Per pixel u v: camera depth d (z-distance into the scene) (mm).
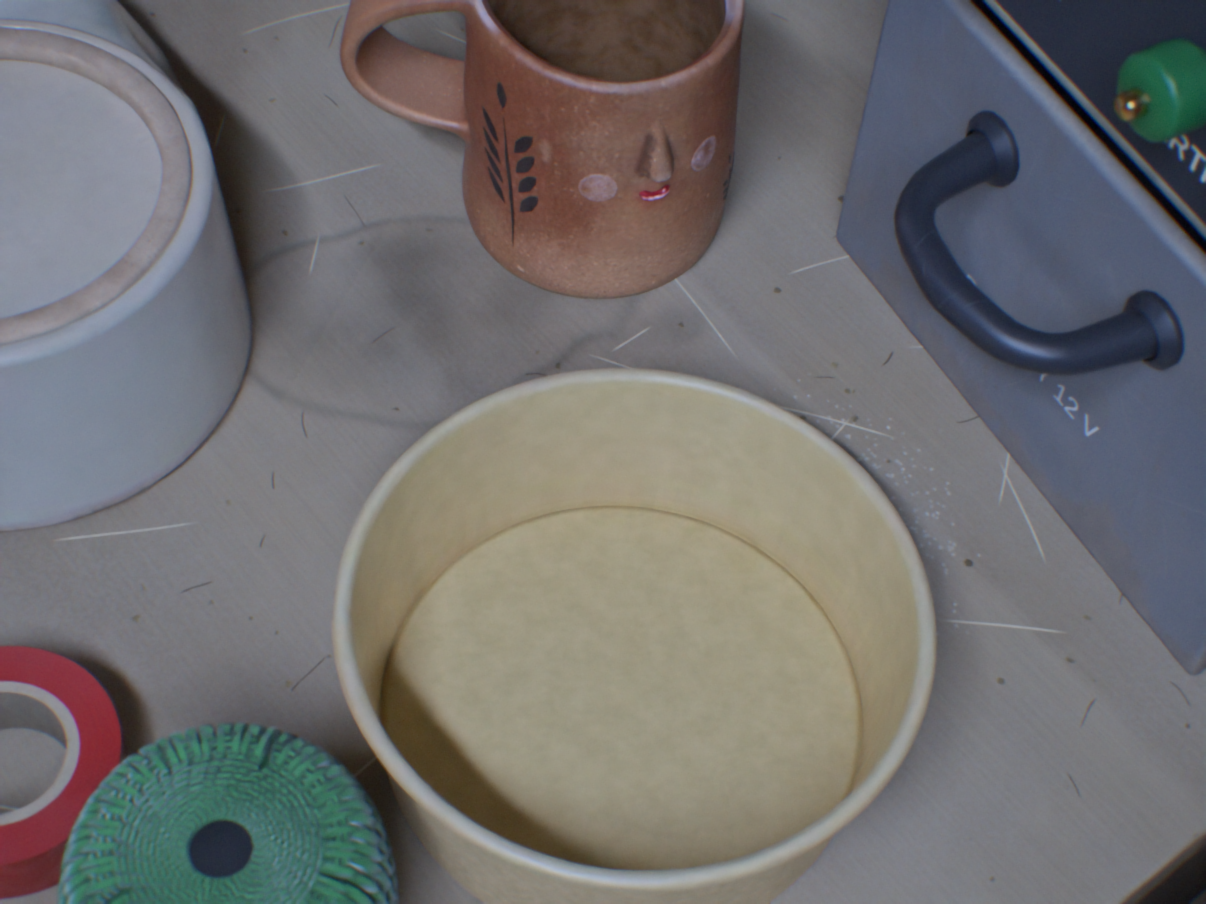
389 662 561
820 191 681
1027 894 543
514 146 606
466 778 543
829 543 566
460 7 592
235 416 613
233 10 710
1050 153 542
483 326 639
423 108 630
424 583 574
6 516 577
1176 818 558
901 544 534
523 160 608
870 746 546
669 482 587
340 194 666
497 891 516
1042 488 609
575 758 548
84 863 452
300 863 455
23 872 514
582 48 665
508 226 635
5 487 568
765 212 674
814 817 543
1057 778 563
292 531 591
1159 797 562
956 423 630
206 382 593
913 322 639
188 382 583
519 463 572
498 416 554
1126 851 552
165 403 579
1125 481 570
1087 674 582
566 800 541
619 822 538
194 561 584
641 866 532
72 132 587
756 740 555
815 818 543
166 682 561
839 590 570
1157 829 556
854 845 547
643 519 593
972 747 567
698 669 566
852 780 550
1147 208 518
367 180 670
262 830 459
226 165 669
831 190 681
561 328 640
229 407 615
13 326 538
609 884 475
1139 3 488
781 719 559
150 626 571
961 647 585
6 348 535
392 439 612
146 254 554
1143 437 554
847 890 540
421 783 485
